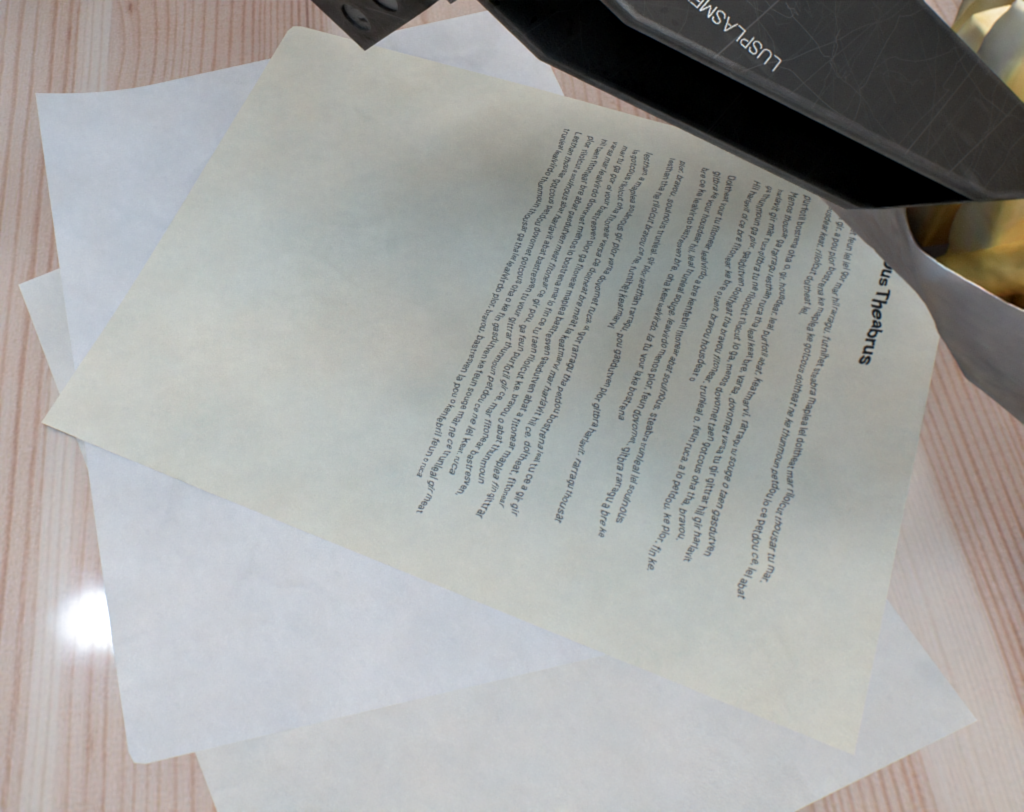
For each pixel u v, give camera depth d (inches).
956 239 6.19
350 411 14.18
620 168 15.74
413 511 13.43
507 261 15.10
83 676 12.85
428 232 15.46
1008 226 5.78
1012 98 5.22
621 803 11.65
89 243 15.74
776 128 5.83
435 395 14.19
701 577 12.71
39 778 12.33
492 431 13.86
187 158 16.57
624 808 11.62
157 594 13.21
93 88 17.50
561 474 13.49
